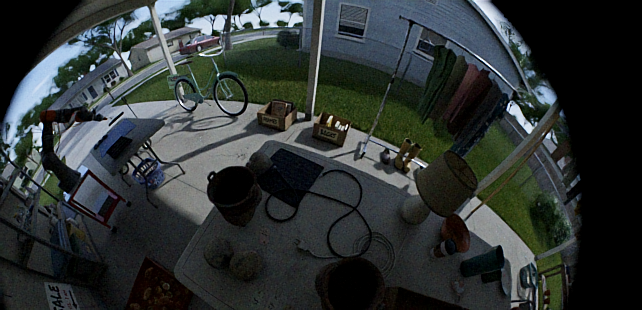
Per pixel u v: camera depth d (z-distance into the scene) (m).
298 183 0.640
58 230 0.674
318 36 1.036
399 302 0.428
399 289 0.407
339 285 0.433
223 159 1.729
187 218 1.401
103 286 1.031
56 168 0.518
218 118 2.166
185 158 1.775
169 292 1.046
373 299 0.328
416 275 0.469
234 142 1.862
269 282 0.481
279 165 0.684
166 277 1.142
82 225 1.248
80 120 0.606
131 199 1.524
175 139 1.991
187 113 2.359
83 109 0.573
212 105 2.415
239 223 0.482
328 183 0.646
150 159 1.517
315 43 1.118
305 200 0.610
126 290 1.054
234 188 0.558
